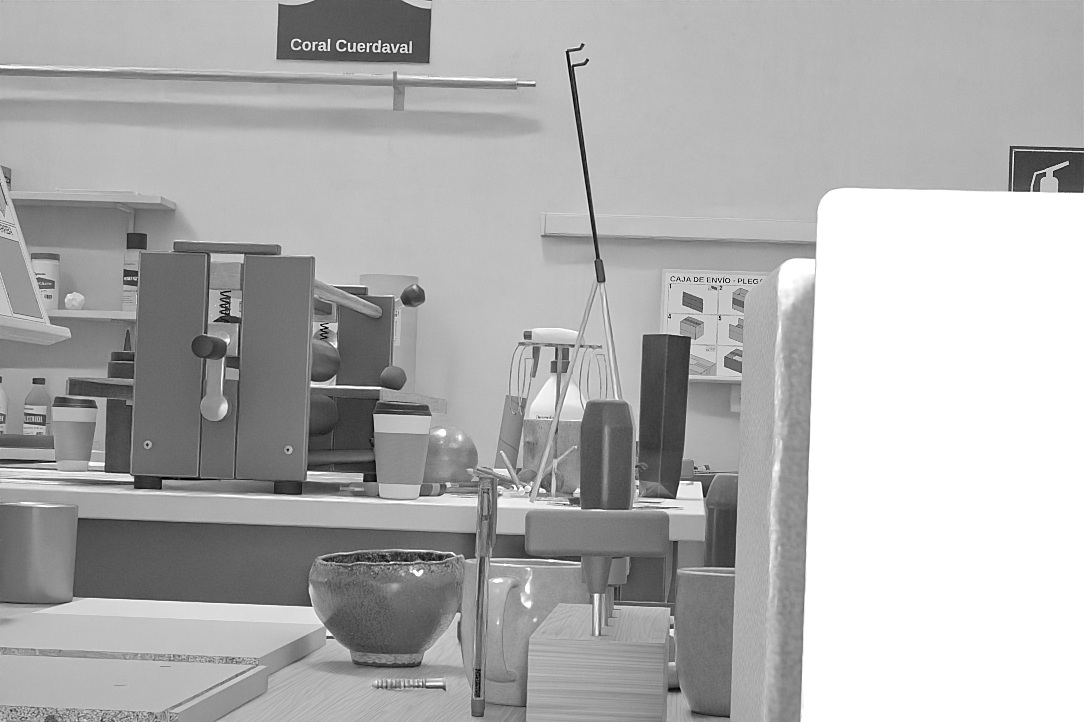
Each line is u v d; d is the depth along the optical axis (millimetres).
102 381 2853
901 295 206
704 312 6532
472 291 6627
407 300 3516
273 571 2660
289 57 6674
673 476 3192
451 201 6639
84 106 6711
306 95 6673
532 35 6640
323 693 1614
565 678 1262
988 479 204
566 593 1574
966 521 204
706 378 6447
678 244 6596
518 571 1567
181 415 2765
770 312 295
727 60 6604
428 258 6638
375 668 1798
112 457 3531
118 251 6692
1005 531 204
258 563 2662
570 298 6610
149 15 6708
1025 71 6553
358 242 6651
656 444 3184
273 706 1528
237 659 1680
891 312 206
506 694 1573
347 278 6650
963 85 6562
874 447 205
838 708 205
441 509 2601
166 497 2620
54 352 6695
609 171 6614
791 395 285
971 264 205
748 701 308
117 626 1895
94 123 6708
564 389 2754
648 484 3189
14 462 6253
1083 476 203
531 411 3708
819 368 207
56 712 1345
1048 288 204
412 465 2703
